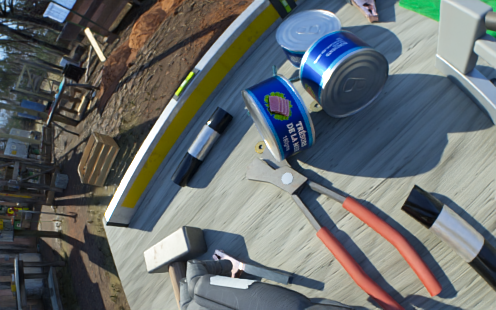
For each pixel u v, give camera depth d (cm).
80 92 362.9
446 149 12.8
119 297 203.6
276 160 24.4
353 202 18.7
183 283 17.3
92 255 248.3
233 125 29.0
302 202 22.4
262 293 10.4
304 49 17.7
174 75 155.9
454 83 10.1
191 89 28.3
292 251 24.2
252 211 27.5
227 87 29.5
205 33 133.1
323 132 21.2
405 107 14.8
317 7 18.2
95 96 288.6
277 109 16.3
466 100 9.8
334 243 20.1
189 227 30.6
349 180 19.8
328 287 21.6
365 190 18.8
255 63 26.0
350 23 16.0
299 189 22.6
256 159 25.3
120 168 206.1
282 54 23.1
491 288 10.4
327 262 21.7
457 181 12.5
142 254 43.1
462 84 9.1
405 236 16.5
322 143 21.4
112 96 237.1
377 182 18.0
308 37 17.2
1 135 411.7
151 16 178.2
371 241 18.7
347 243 20.3
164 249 32.3
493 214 10.1
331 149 20.8
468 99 9.6
